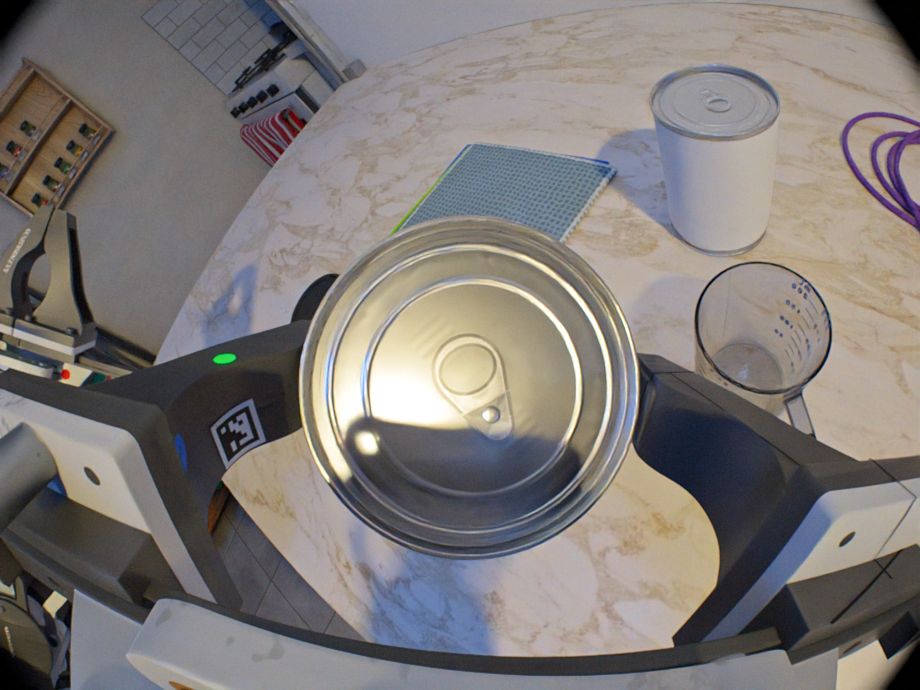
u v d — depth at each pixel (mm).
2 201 779
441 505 90
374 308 93
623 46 409
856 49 229
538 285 97
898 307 164
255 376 81
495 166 399
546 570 226
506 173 386
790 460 56
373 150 577
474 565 249
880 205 188
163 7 953
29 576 145
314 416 90
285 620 1189
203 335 614
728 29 335
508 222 93
